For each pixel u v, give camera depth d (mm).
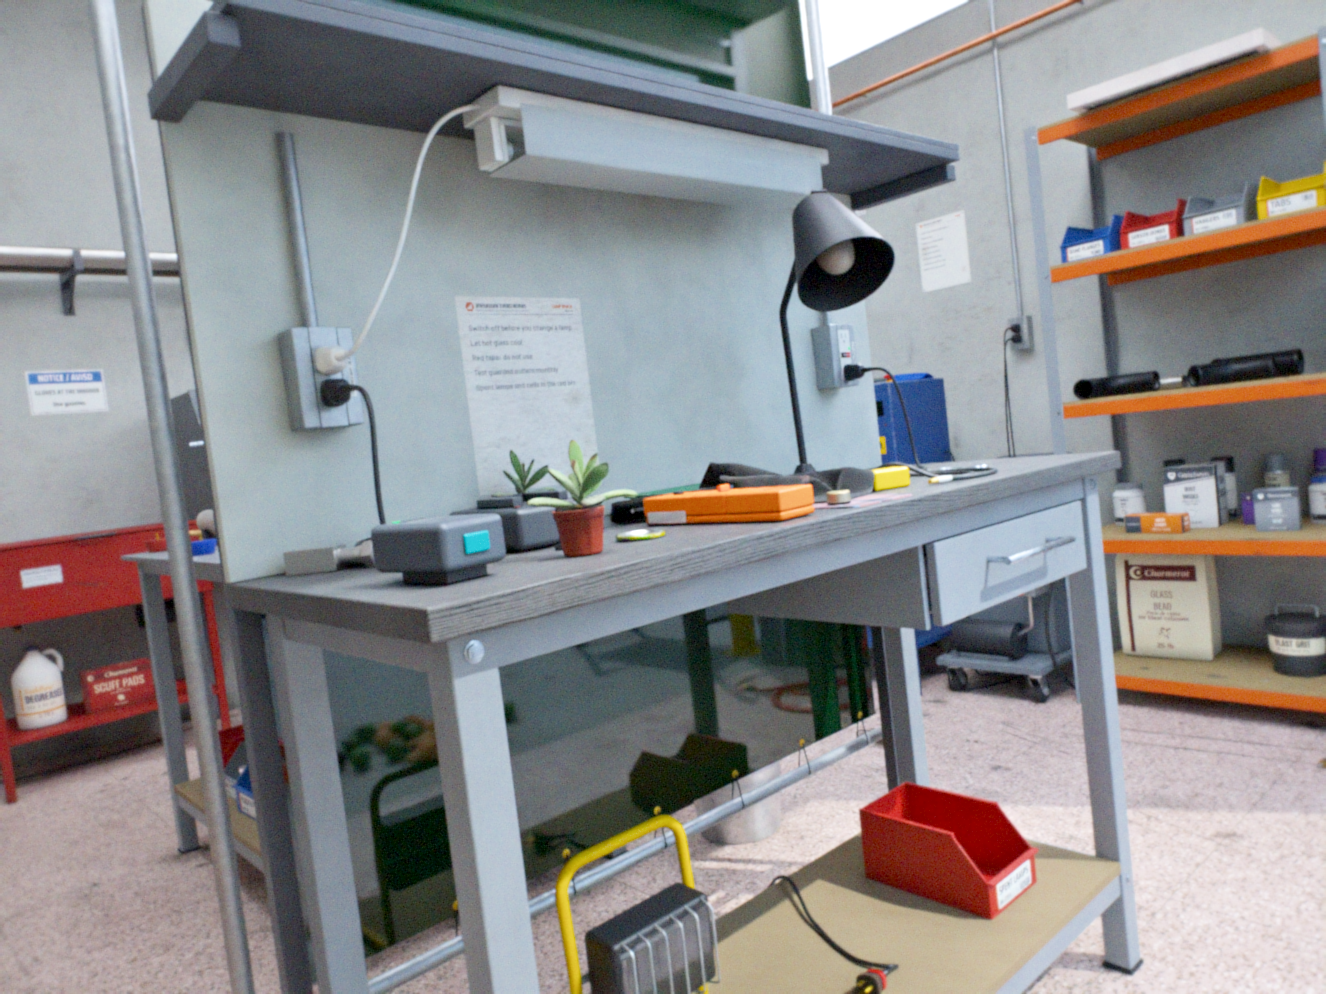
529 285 1369
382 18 970
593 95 1198
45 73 3891
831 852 1747
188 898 2336
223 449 1078
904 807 1714
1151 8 3029
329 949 1080
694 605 953
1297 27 2748
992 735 2821
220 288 1082
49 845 2821
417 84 1100
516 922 794
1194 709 2842
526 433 1355
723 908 1980
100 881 2506
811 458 1785
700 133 1352
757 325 1697
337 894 1089
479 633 781
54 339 3876
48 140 3889
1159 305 3120
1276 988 1518
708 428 1604
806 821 2365
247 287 1103
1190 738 2616
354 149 1197
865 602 1329
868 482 1274
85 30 3995
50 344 3866
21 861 2717
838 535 1059
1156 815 2175
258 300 1110
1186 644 2935
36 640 3795
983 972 1324
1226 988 1533
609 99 1218
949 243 3657
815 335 1791
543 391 1378
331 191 1175
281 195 1133
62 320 3898
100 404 3977
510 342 1343
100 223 4004
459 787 776
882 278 1386
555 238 1403
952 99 3577
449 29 1022
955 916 1478
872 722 3070
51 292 3876
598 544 939
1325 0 2691
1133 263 2735
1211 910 1764
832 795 2510
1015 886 1505
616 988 1103
